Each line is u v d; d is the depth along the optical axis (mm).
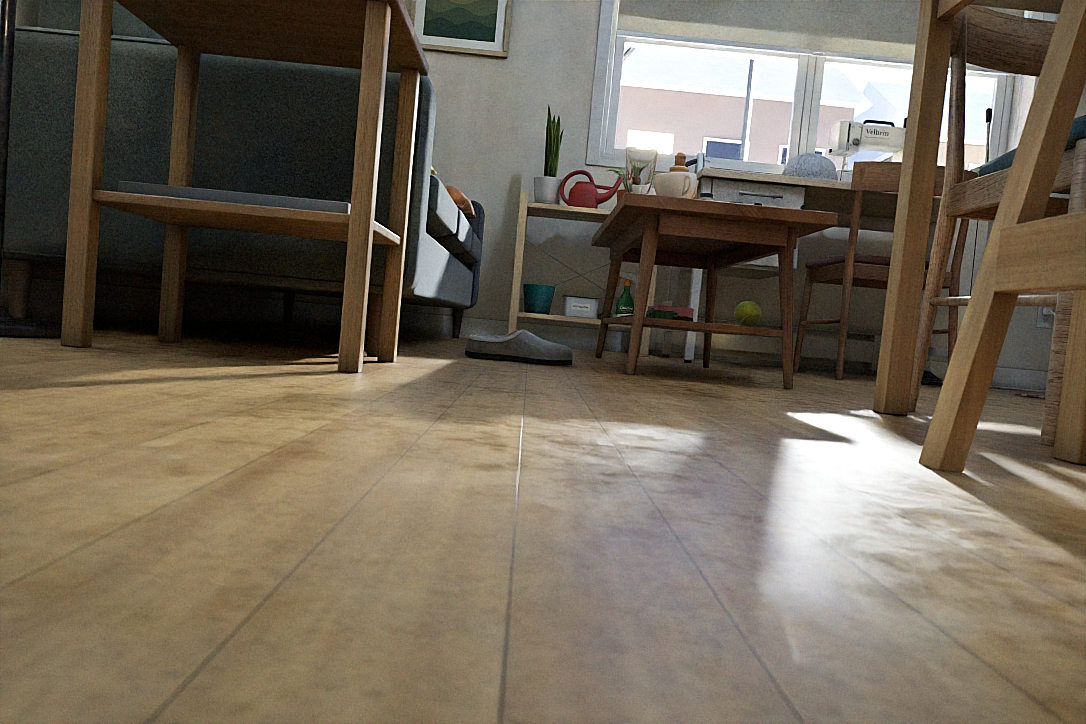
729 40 3848
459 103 3756
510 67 3750
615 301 3817
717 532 432
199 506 387
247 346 1632
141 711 196
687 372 2324
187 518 365
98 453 485
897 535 465
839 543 433
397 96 1597
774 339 3770
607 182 3785
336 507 409
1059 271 653
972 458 876
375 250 1613
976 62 1515
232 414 692
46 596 261
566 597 306
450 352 2190
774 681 248
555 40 3746
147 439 543
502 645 256
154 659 224
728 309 3827
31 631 234
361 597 286
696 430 896
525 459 604
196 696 205
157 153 1595
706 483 575
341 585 297
